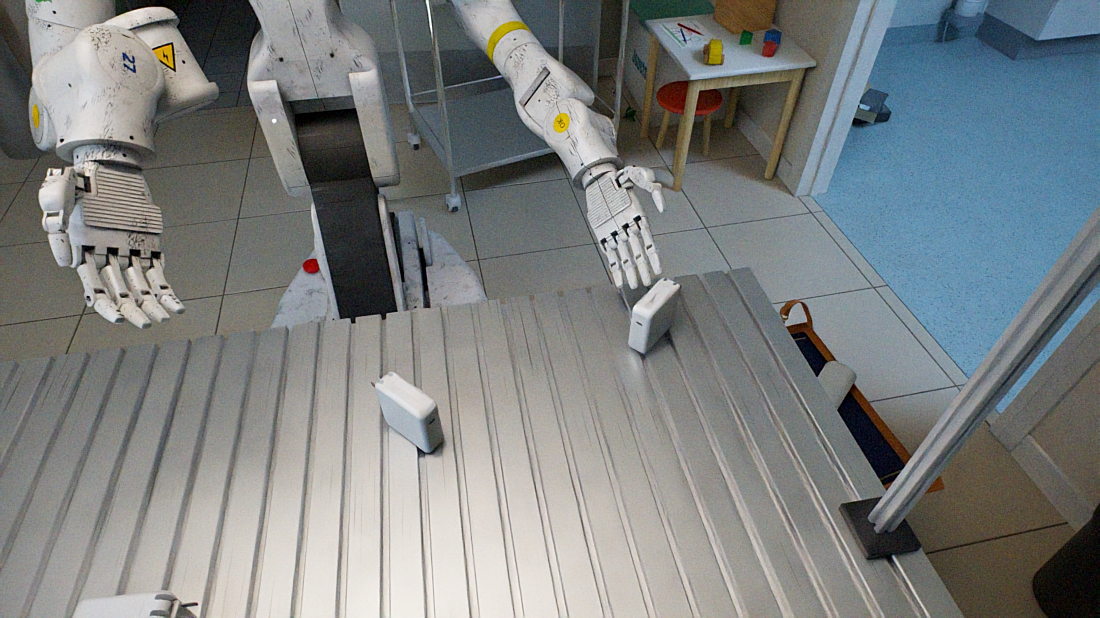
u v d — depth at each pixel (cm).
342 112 111.6
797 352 88.5
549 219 229.7
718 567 67.7
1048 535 147.4
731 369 86.4
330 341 90.1
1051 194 239.1
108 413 81.7
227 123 276.7
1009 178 246.4
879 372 180.5
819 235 222.9
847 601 65.3
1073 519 147.8
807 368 86.5
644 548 69.1
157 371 86.4
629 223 90.1
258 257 215.4
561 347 89.2
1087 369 139.1
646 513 71.9
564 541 69.7
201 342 90.0
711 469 75.8
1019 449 159.0
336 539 69.9
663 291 85.4
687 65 211.7
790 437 78.9
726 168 252.1
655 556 68.5
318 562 68.2
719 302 95.3
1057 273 44.4
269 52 96.8
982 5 325.6
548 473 75.5
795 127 233.9
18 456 77.4
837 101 213.0
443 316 95.1
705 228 226.1
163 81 64.7
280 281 207.1
